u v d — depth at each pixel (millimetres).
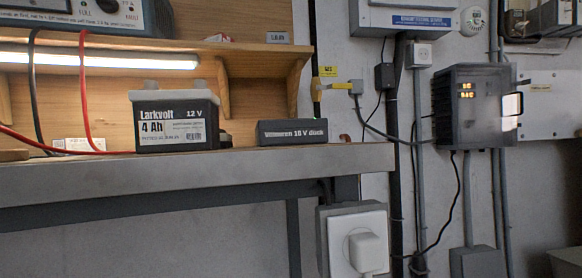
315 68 783
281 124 387
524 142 1058
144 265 729
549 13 967
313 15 779
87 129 445
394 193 876
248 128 773
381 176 907
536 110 957
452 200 982
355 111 879
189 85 731
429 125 953
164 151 281
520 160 1055
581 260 983
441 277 973
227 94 690
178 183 228
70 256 689
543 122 965
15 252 663
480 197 1012
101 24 499
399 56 854
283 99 797
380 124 903
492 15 990
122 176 217
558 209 1102
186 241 755
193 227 759
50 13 481
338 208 278
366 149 272
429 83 950
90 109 675
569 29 1002
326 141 405
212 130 320
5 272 660
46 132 655
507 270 1045
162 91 300
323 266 274
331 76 852
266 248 812
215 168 235
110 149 686
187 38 728
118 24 505
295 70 641
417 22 816
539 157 1077
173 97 302
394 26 798
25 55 482
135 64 534
